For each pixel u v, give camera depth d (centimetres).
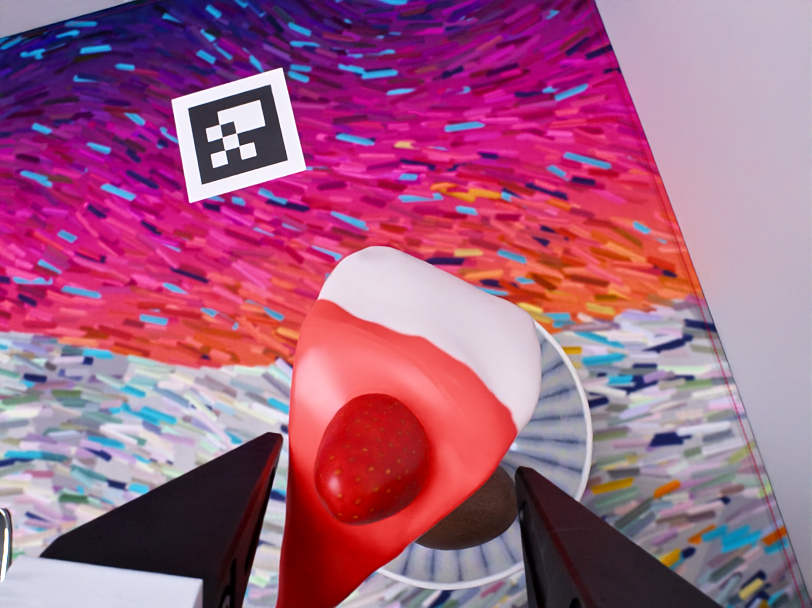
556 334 37.1
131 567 7.9
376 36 43.2
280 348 38.4
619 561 10.2
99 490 37.2
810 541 31.2
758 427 34.0
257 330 38.8
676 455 34.9
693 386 35.7
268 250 40.0
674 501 34.3
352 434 10.5
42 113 44.1
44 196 42.4
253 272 39.7
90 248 41.1
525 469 13.6
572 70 41.3
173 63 44.1
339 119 41.9
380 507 10.1
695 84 31.9
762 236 29.2
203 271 40.0
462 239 39.1
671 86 34.6
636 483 34.7
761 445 34.1
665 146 37.2
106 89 44.1
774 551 33.3
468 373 13.6
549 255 38.3
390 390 13.0
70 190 42.3
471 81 41.7
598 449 35.3
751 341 32.6
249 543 10.8
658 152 38.4
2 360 39.7
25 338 40.0
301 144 41.7
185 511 9.5
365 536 12.8
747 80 27.4
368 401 11.7
